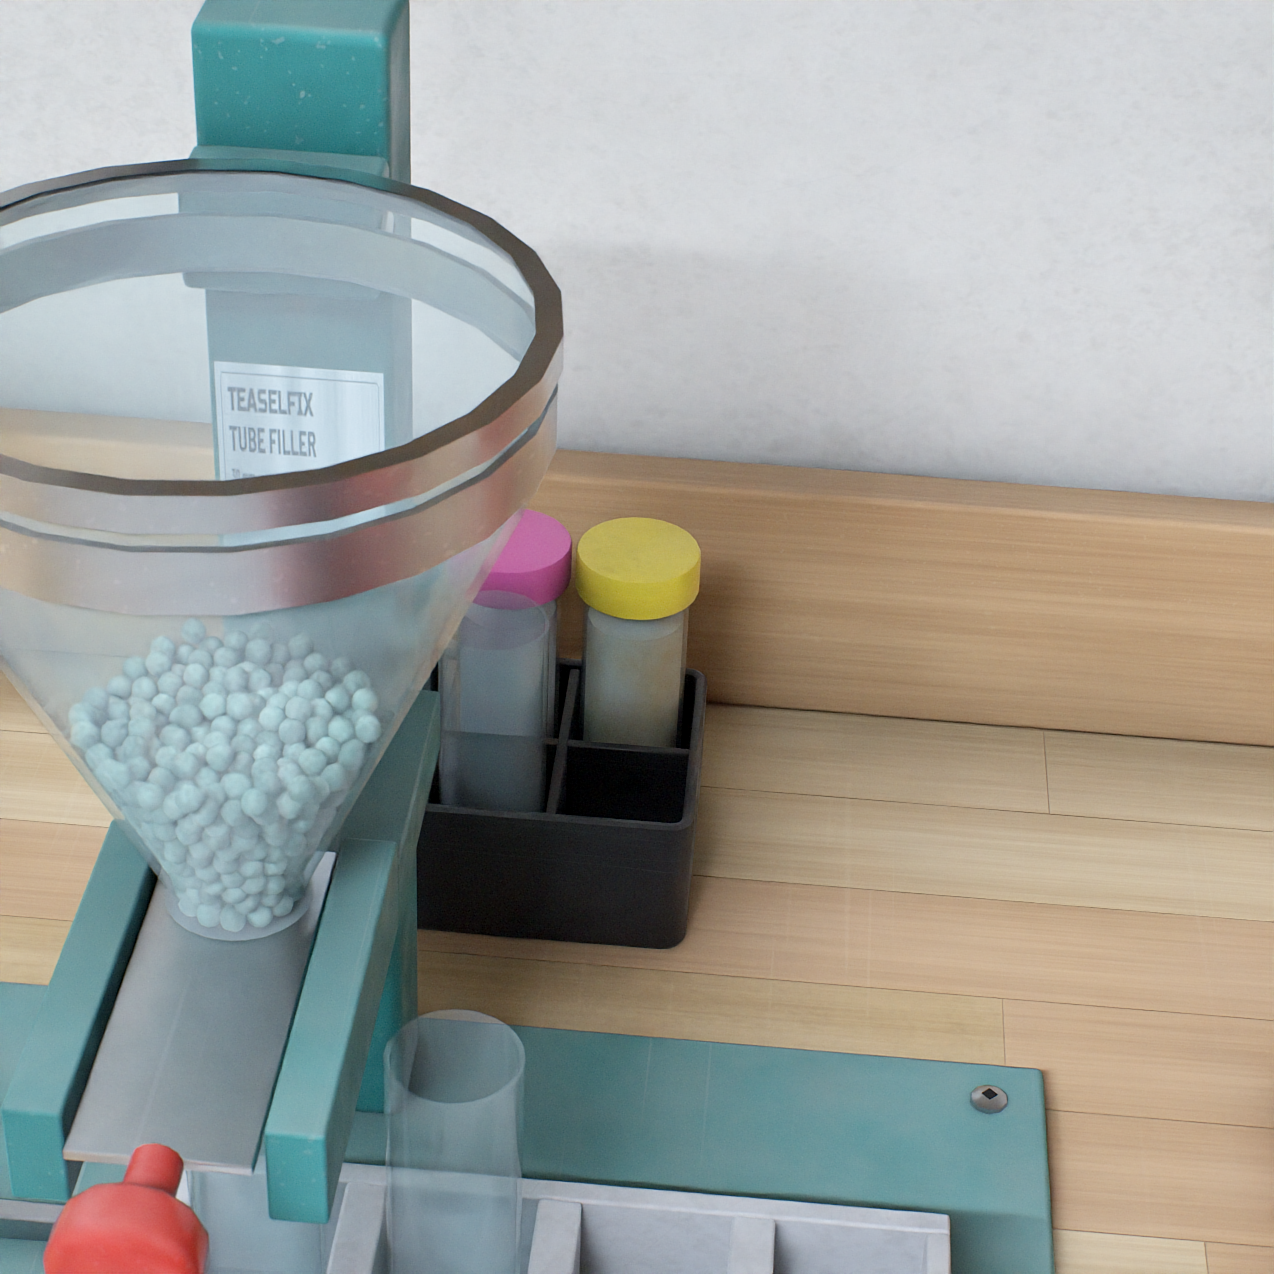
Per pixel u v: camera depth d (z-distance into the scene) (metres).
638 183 0.792
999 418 0.826
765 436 0.836
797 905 0.788
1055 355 0.813
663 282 0.810
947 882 0.799
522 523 0.768
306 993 0.526
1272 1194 0.701
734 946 0.772
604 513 0.830
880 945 0.775
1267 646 0.838
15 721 0.845
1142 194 0.782
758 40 0.765
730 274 0.806
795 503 0.823
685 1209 0.621
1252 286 0.795
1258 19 0.750
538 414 0.468
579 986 0.756
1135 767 0.849
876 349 0.816
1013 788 0.838
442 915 0.767
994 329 0.810
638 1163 0.690
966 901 0.792
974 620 0.842
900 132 0.777
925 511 0.821
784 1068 0.721
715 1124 0.703
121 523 0.432
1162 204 0.783
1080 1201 0.696
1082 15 0.753
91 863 0.791
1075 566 0.828
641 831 0.745
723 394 0.829
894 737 0.857
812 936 0.777
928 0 0.754
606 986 0.756
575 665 0.806
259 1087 0.510
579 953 0.767
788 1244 0.625
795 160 0.784
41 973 0.751
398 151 0.559
